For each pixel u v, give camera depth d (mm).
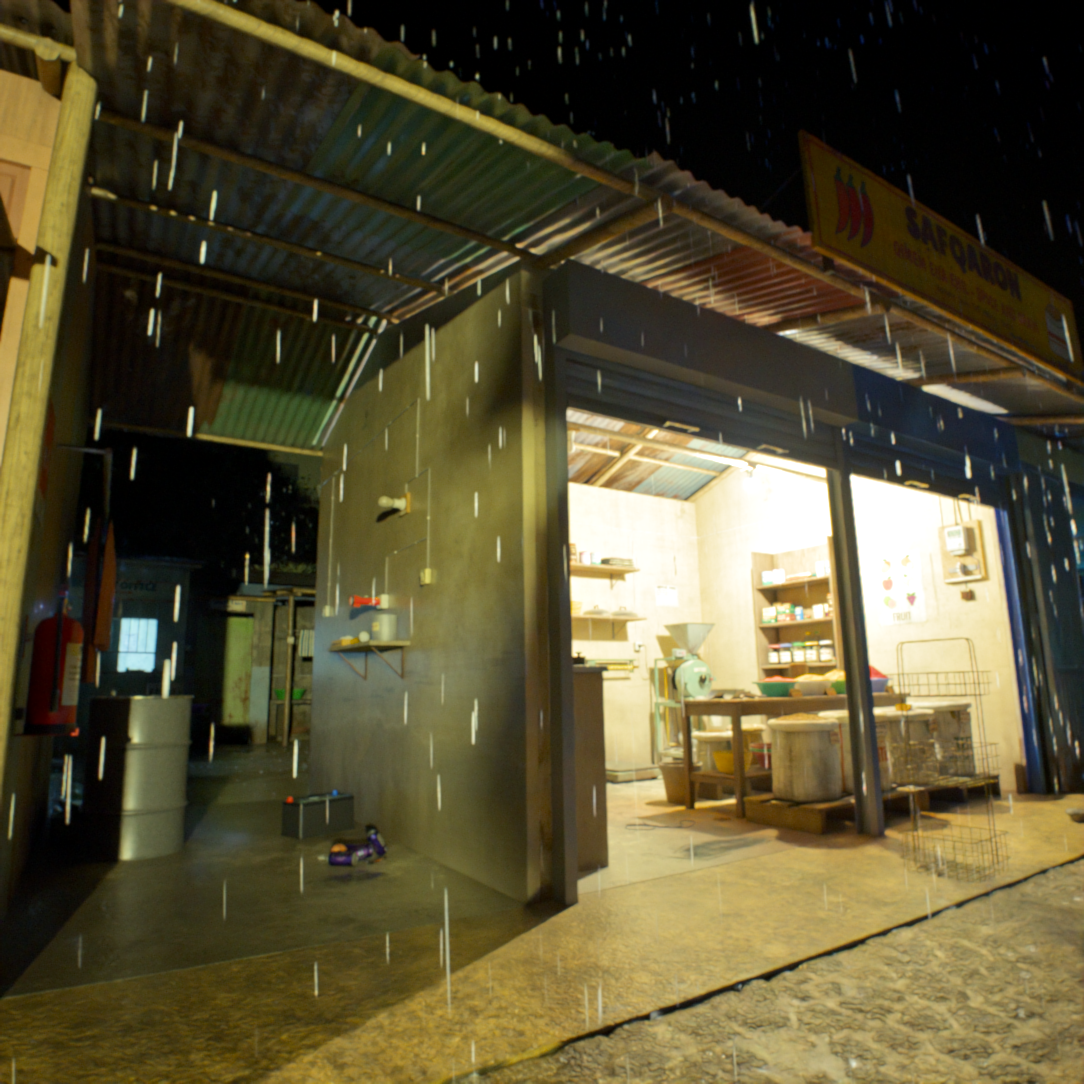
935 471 4351
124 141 2476
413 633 3608
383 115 2160
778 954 1965
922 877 2675
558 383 2854
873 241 2838
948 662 5088
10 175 2018
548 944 2093
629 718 6566
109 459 2905
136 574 8979
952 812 3946
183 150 2505
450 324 3561
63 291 1937
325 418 5394
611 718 6459
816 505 6197
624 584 6807
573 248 2756
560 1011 1648
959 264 3237
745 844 3339
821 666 5993
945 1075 1332
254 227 3231
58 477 3010
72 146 1980
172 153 2549
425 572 3471
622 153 2236
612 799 4779
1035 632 4661
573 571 6516
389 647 3783
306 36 1802
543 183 2497
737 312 3582
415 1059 1433
